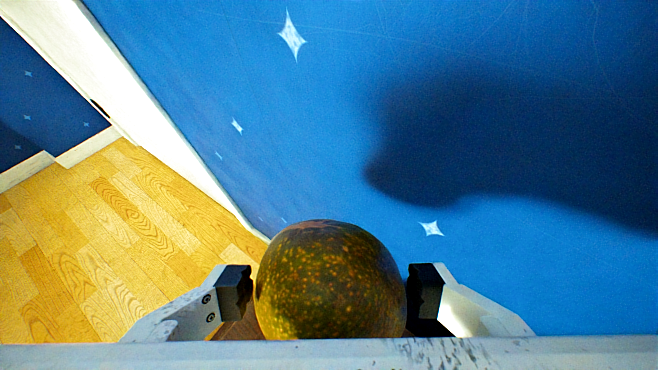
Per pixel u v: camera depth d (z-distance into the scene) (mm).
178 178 1146
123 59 386
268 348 61
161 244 952
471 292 91
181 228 988
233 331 319
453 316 94
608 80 86
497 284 217
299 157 272
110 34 353
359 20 123
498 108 114
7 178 1149
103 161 1241
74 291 865
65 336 782
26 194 1142
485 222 171
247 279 107
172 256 920
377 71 138
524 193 137
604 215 119
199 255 917
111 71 515
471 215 175
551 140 110
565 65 90
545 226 144
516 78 101
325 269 93
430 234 224
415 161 170
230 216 1008
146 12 246
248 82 225
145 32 280
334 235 106
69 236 997
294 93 196
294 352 59
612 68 83
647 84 81
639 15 72
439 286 97
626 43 78
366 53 134
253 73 210
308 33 147
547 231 146
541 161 119
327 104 182
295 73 179
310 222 127
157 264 905
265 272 109
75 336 781
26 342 779
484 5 91
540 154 117
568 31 83
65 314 821
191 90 321
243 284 102
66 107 1128
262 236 871
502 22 92
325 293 88
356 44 134
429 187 180
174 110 434
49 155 1188
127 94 581
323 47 148
